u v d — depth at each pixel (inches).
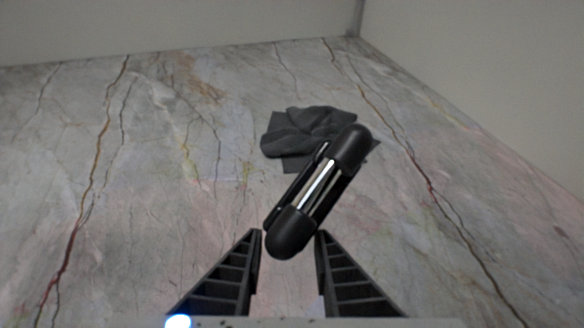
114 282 16.83
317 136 25.66
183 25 36.43
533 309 16.85
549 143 24.08
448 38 30.63
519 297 17.31
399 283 17.61
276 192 22.06
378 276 17.86
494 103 27.58
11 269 17.02
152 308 15.96
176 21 35.97
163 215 20.17
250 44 39.78
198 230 19.49
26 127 25.86
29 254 17.72
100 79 31.93
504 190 23.29
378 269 18.17
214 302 4.38
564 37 21.89
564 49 22.03
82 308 15.76
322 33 42.40
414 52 34.96
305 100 30.88
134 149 24.55
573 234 20.63
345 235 19.75
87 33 33.80
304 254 18.65
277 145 24.56
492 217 21.37
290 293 16.90
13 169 22.38
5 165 22.63
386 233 20.01
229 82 32.68
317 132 25.82
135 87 31.12
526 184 23.87
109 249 18.23
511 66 25.64
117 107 28.52
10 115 26.93
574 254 19.50
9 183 21.42
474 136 27.99
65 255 17.80
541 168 24.96
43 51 33.38
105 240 18.64
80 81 31.48
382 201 21.94
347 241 19.44
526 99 25.05
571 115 22.40
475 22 27.77
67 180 21.89
